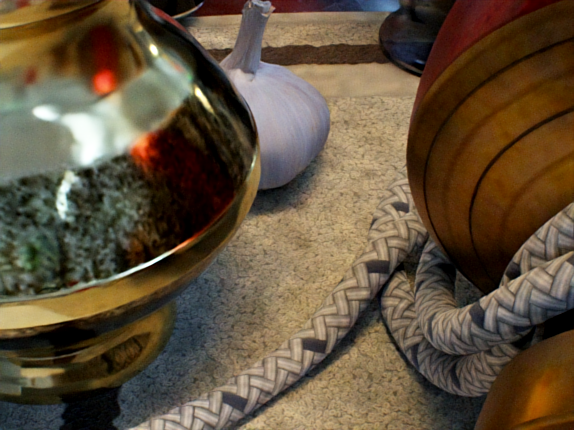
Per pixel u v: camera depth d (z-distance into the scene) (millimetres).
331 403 394
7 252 327
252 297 435
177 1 567
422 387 399
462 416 389
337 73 548
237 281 441
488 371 336
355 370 406
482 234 335
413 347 396
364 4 604
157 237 341
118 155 336
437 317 332
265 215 470
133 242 337
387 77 545
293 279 442
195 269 355
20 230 327
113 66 340
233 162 365
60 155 329
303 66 553
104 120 336
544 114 292
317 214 470
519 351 324
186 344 417
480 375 340
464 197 329
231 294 436
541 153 298
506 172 310
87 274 333
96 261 333
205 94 364
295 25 582
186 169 348
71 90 332
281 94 458
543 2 281
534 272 286
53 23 318
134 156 338
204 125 358
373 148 503
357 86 539
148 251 340
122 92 341
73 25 324
